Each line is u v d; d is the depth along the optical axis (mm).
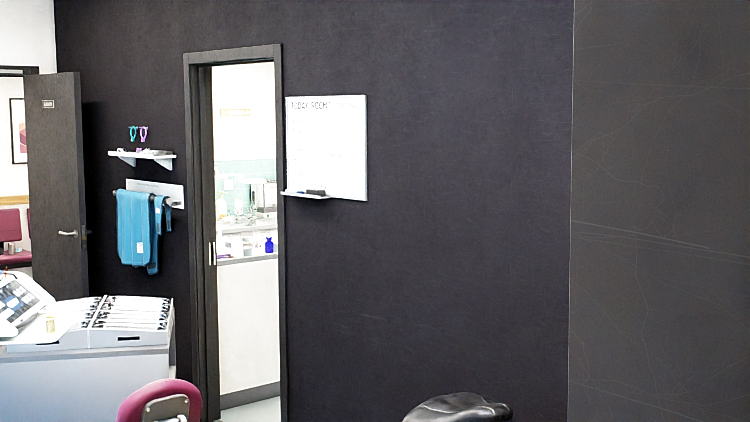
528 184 3278
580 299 385
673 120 345
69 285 6121
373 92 3903
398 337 3894
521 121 3282
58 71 6579
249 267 5592
